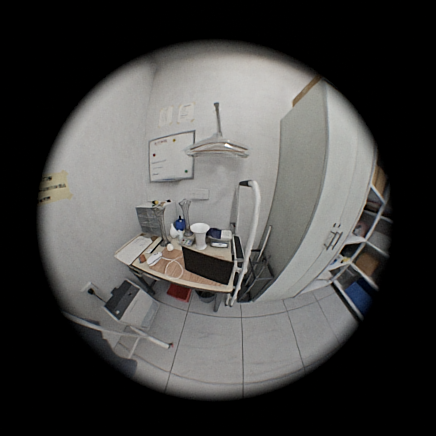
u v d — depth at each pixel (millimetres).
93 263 258
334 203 223
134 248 498
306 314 432
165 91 315
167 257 489
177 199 790
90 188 242
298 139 287
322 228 286
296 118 234
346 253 495
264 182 640
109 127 209
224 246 605
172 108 417
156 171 680
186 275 395
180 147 580
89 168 203
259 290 660
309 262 391
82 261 188
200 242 570
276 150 511
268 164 574
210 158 615
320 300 489
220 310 688
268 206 718
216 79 263
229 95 345
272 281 517
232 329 500
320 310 386
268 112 372
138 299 395
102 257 335
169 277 368
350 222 226
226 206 767
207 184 707
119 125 266
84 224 226
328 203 232
